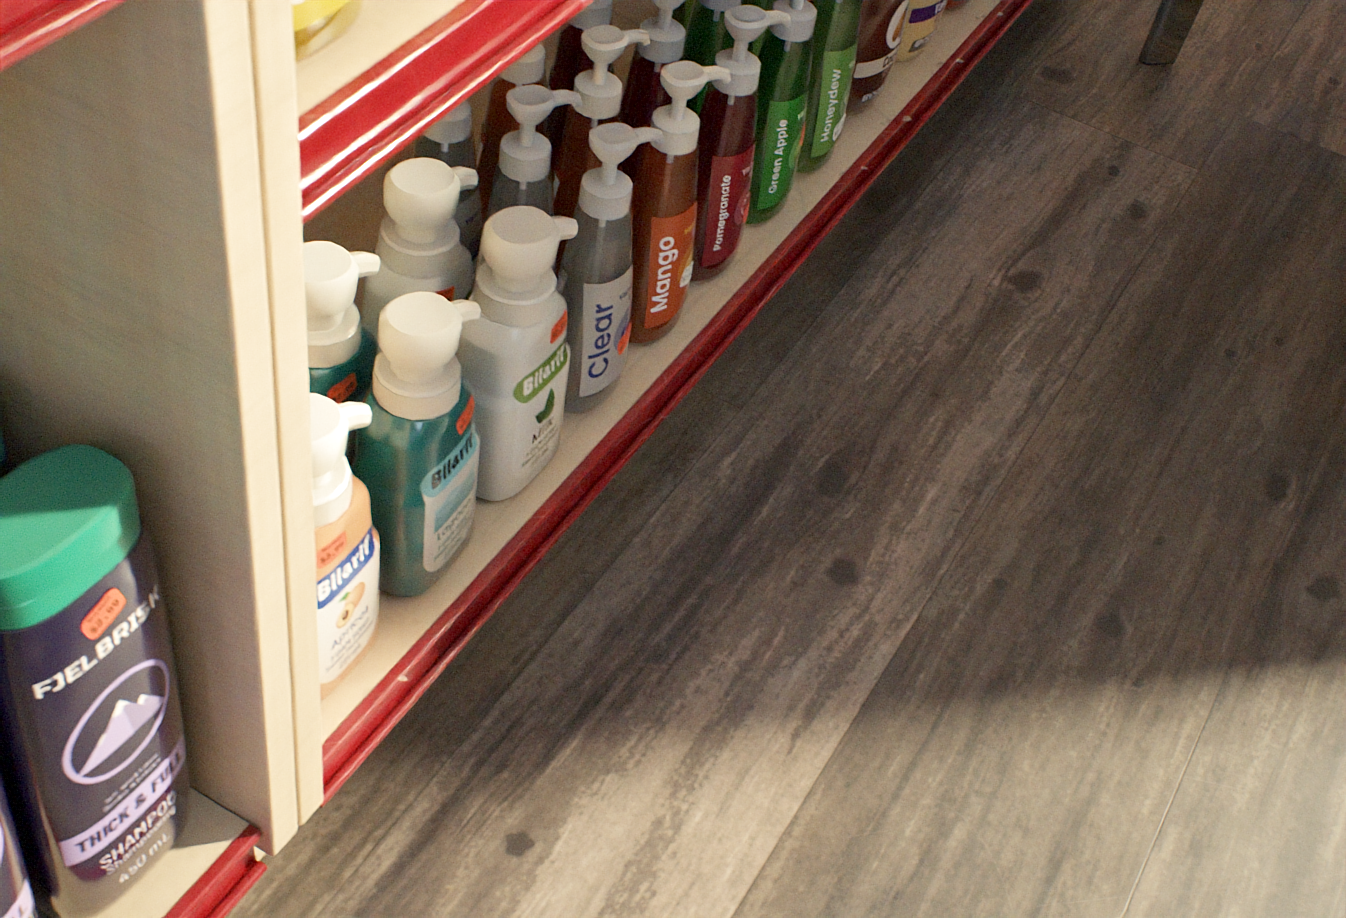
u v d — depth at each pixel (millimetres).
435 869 905
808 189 1167
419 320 770
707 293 1076
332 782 826
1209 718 1047
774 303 1267
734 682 1017
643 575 1065
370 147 586
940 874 944
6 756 632
